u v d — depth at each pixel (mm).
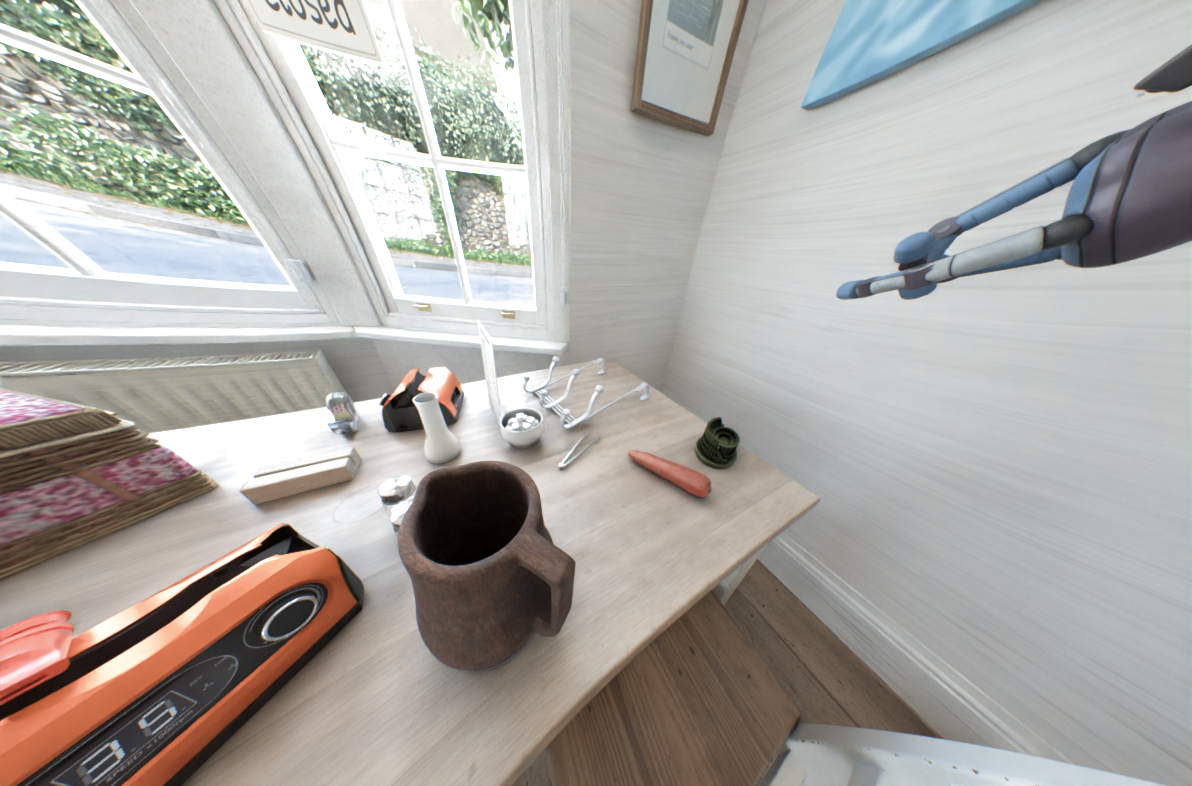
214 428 546
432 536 238
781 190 793
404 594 316
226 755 243
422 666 270
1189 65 199
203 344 872
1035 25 534
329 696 259
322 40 658
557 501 429
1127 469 539
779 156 786
